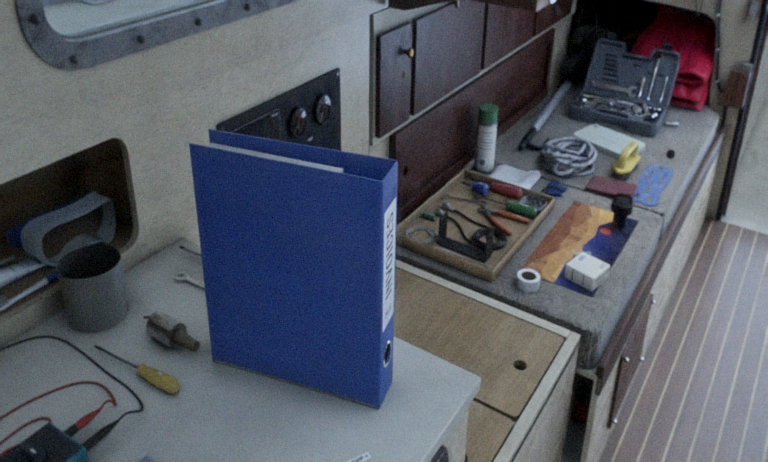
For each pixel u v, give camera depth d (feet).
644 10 11.653
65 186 4.386
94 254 3.711
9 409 3.126
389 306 3.066
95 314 3.528
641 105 9.106
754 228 10.319
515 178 7.623
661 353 7.931
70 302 3.501
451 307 5.708
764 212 10.729
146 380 3.294
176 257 4.154
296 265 3.003
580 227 6.805
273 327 3.188
